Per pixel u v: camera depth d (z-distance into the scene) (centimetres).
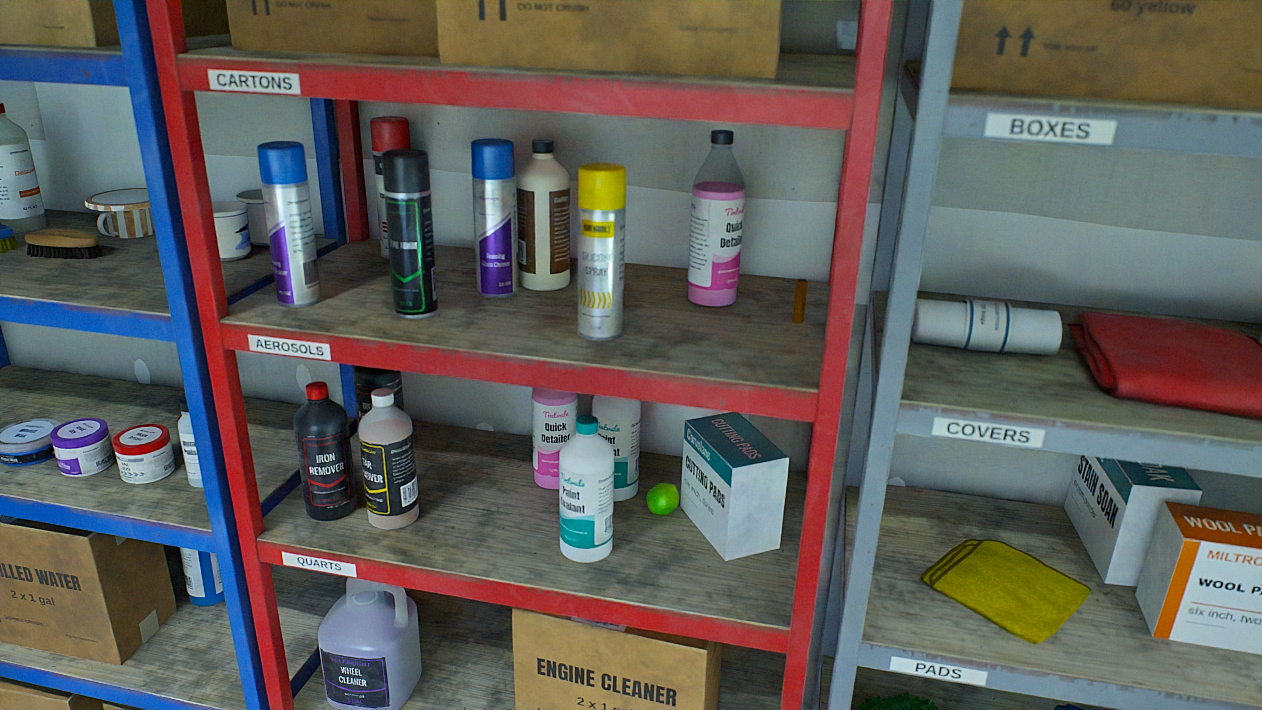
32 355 202.3
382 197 155.3
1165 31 94.3
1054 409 110.9
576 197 159.4
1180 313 144.3
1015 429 110.1
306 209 132.2
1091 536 147.2
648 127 151.9
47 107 176.4
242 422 138.6
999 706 169.8
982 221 145.7
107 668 172.3
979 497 163.1
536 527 150.7
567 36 108.7
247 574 148.5
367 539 146.2
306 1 119.4
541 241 142.2
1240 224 137.4
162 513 151.3
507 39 109.9
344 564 143.2
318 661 180.5
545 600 137.0
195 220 124.3
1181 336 123.4
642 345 126.1
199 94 168.1
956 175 143.9
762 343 128.0
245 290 144.3
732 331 131.9
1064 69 98.4
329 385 187.0
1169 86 96.1
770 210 152.7
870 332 144.2
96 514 151.7
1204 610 125.8
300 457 146.5
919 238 103.6
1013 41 98.8
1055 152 139.4
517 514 154.1
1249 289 140.6
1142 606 134.4
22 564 167.5
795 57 134.7
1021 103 96.1
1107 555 140.3
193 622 185.2
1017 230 145.0
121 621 171.8
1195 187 136.8
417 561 141.3
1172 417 109.7
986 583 137.4
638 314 137.3
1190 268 141.4
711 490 144.9
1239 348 119.8
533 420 157.9
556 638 147.0
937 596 136.7
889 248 147.5
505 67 110.5
